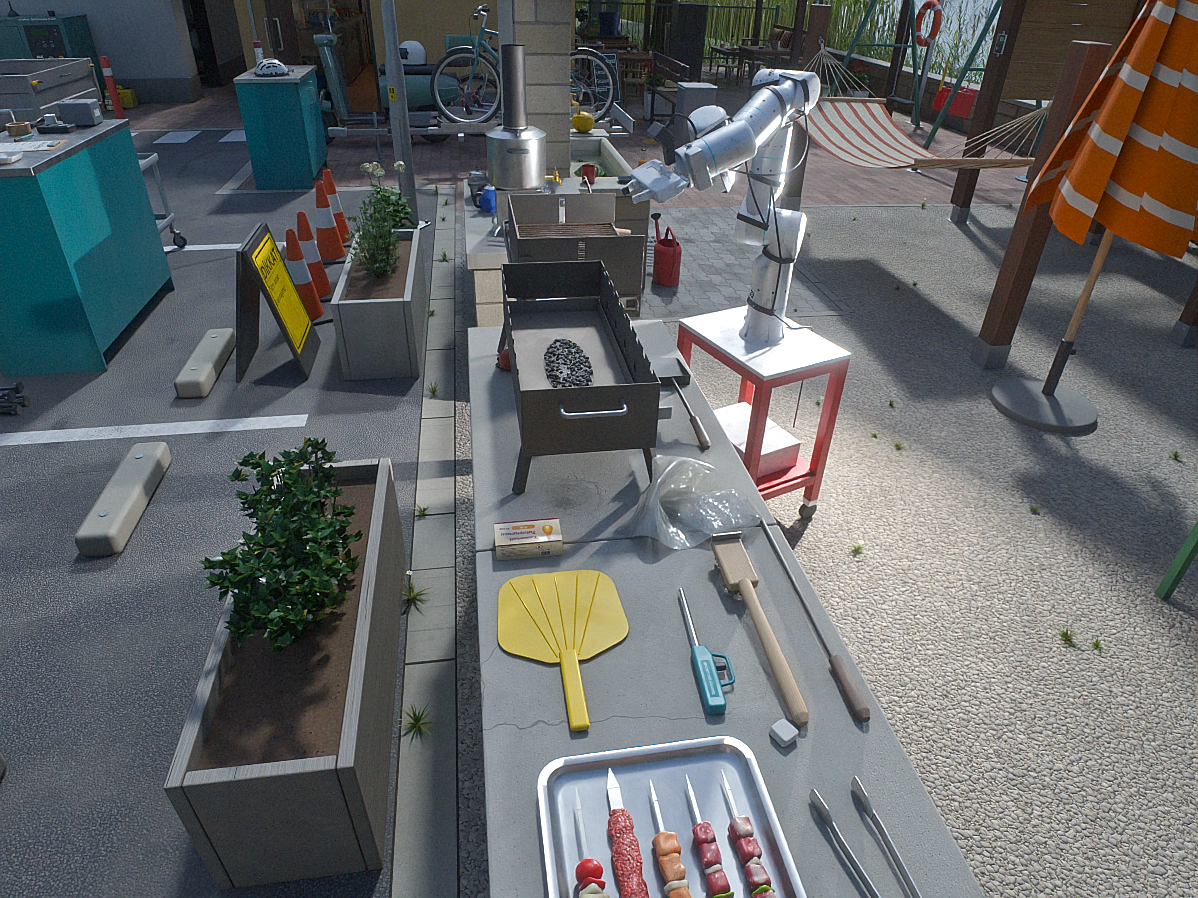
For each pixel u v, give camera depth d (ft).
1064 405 11.293
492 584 4.321
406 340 11.528
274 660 5.639
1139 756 6.428
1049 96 20.730
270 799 4.788
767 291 7.735
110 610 7.519
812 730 3.550
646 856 3.007
